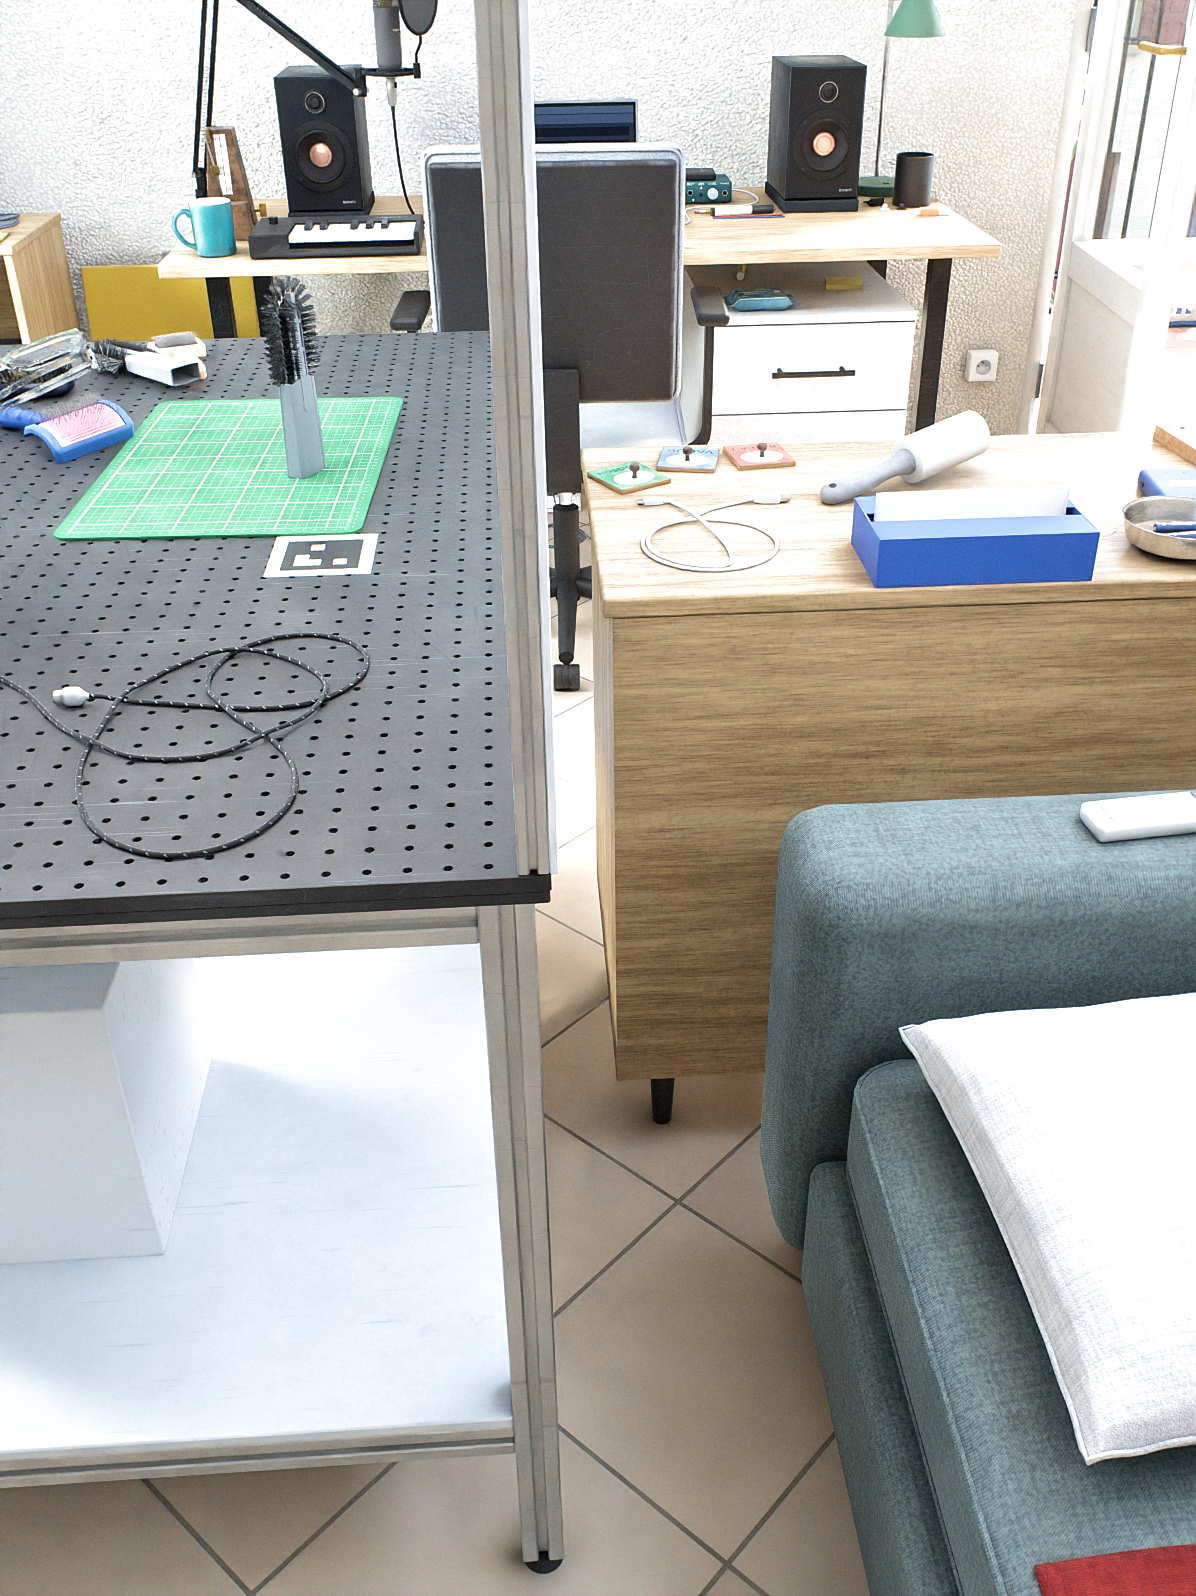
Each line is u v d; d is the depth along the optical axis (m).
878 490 1.620
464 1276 1.327
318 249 2.718
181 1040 1.453
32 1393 1.228
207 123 2.989
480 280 2.407
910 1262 1.102
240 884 0.901
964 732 1.480
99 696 1.102
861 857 1.248
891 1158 1.184
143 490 1.506
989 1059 1.131
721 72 3.270
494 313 0.725
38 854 0.933
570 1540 1.350
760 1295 1.585
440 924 0.939
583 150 2.315
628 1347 1.530
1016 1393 0.989
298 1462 1.214
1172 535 1.440
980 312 3.584
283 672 1.150
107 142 3.273
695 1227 1.667
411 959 1.728
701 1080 1.875
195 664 1.164
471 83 3.252
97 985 1.224
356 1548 1.346
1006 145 3.385
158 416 1.725
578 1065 1.902
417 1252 1.352
